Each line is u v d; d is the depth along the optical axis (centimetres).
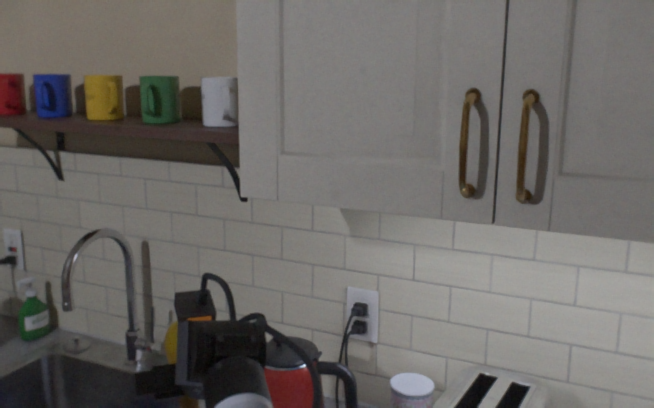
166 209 149.7
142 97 124.2
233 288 145.4
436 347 125.8
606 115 76.4
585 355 113.3
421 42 84.7
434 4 83.3
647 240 76.9
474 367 112.7
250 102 97.8
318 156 94.8
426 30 84.3
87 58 152.9
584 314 112.0
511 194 83.0
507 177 82.8
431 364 126.9
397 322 128.5
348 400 110.1
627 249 106.9
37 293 166.9
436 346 125.7
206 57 137.9
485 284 118.9
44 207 168.1
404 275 125.9
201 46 137.9
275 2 92.8
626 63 74.4
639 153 75.7
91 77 133.3
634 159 76.2
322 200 95.5
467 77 82.6
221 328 60.4
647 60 73.4
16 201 172.5
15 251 174.7
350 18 88.3
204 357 58.5
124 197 154.9
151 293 156.9
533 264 114.3
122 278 160.3
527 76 79.4
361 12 87.4
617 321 109.8
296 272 137.0
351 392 109.6
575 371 114.6
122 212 156.1
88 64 153.1
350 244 129.9
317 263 134.2
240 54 97.0
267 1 93.3
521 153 76.9
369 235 127.6
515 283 116.4
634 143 75.6
